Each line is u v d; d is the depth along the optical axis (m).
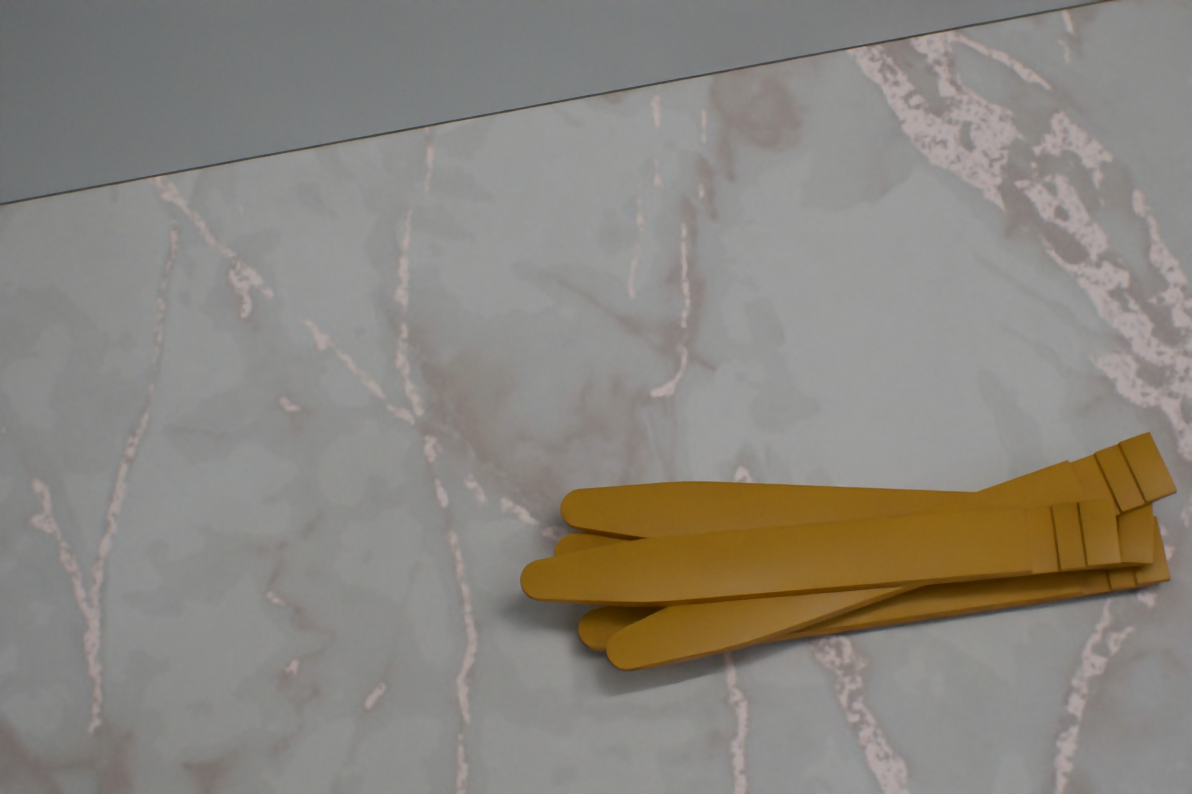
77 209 0.810
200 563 0.771
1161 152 0.807
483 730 0.753
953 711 0.751
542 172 0.810
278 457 0.782
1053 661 0.755
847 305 0.793
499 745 0.751
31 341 0.796
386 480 0.778
